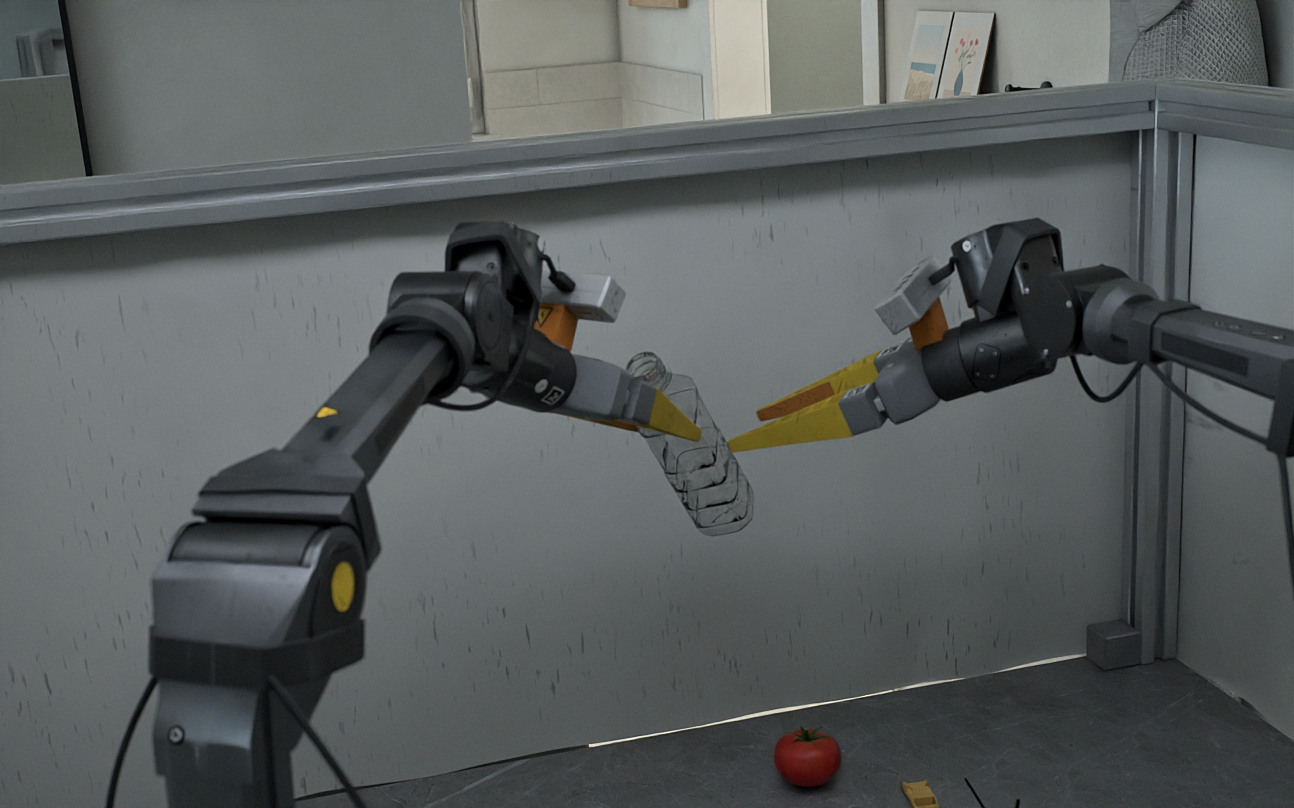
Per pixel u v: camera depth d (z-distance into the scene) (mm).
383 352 917
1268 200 1362
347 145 2098
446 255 1029
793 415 1200
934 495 1522
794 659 1530
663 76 4156
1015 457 1534
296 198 1254
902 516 1519
